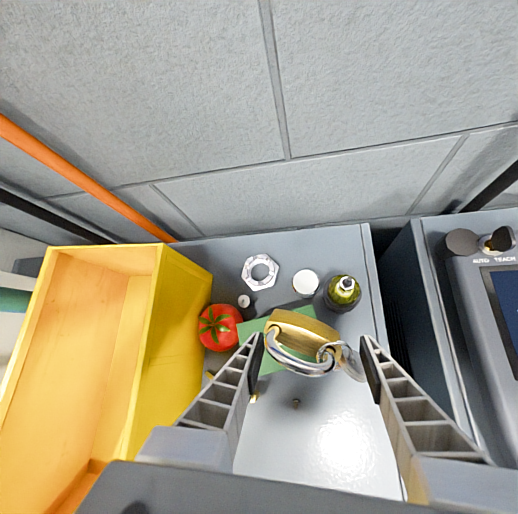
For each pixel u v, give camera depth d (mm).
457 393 266
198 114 258
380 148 309
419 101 250
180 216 465
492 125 281
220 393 103
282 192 397
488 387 231
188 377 290
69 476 296
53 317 276
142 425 213
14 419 244
